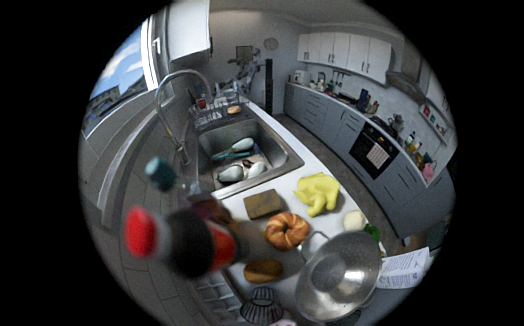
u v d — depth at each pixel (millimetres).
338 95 1327
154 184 69
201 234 67
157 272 74
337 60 958
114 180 65
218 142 635
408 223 472
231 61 1013
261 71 1640
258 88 1909
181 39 220
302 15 547
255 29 869
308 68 1808
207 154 619
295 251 222
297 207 302
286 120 2478
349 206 292
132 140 140
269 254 219
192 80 1146
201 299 91
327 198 277
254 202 280
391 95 659
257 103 2050
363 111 983
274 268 159
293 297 133
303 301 96
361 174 1275
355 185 1342
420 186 365
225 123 621
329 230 251
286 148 460
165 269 105
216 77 1386
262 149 687
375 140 923
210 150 637
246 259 208
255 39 1053
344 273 147
